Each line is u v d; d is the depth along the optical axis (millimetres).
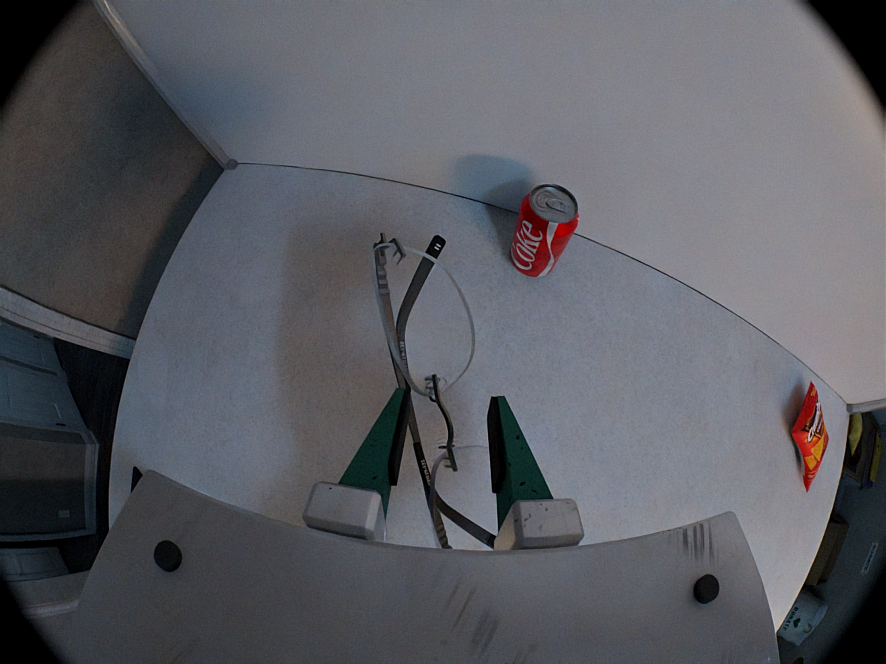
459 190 405
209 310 411
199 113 334
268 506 338
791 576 195
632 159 234
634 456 321
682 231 281
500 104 242
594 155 255
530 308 373
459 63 208
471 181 377
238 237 439
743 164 155
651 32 105
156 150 485
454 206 414
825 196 98
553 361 356
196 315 412
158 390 389
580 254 385
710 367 334
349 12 164
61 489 741
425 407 355
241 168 484
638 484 312
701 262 305
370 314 386
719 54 84
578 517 58
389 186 432
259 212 446
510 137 281
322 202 436
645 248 346
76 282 389
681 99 144
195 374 389
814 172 93
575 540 54
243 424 366
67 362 1356
